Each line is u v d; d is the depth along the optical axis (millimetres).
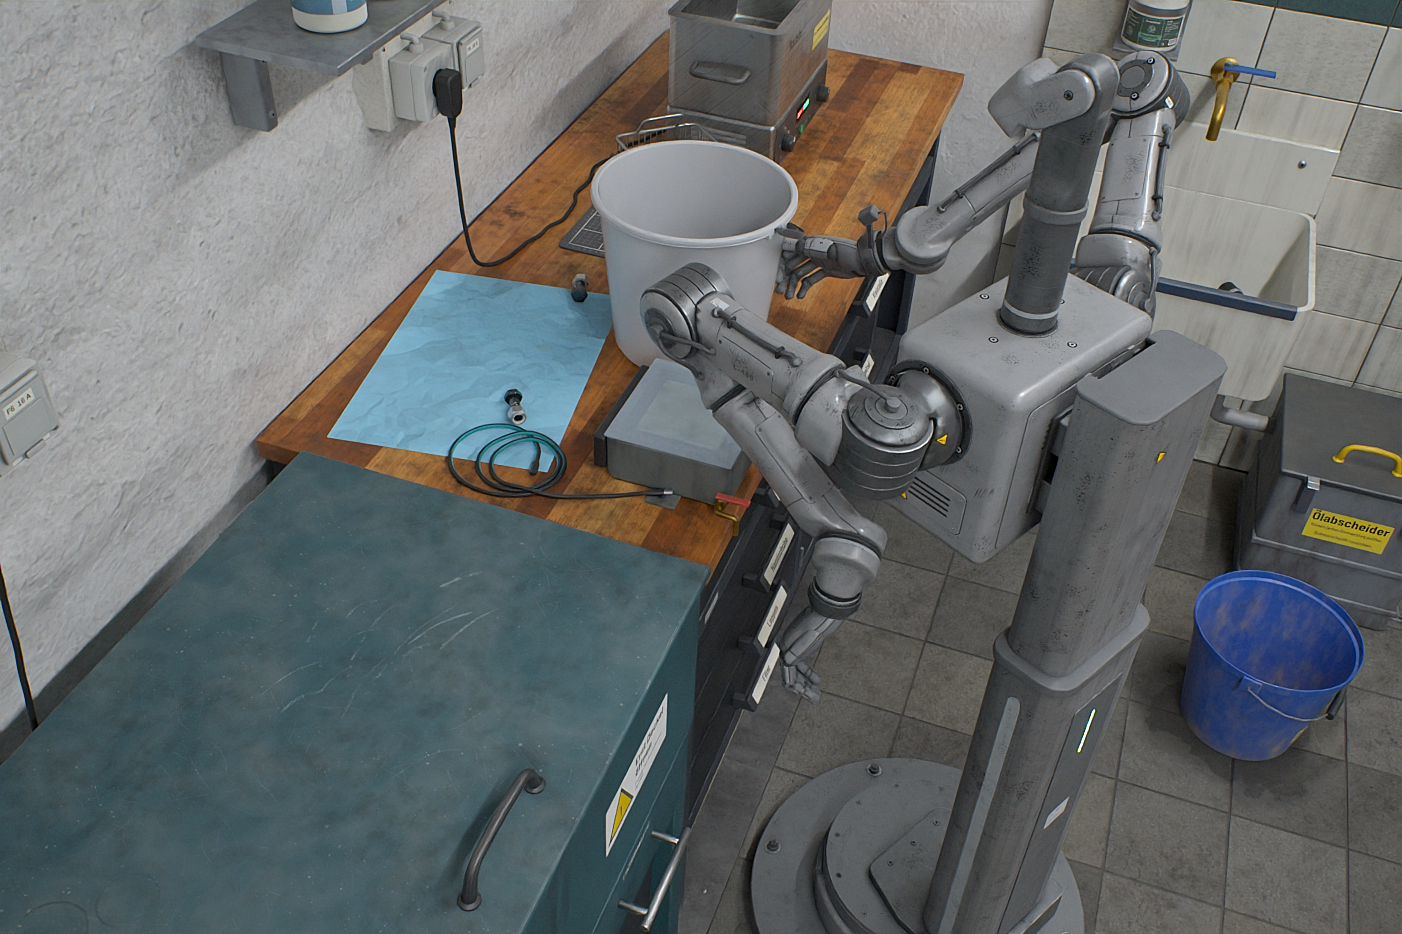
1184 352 1394
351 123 1816
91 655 1580
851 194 2289
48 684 1524
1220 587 2461
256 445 1767
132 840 1175
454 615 1399
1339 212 2639
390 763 1252
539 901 1154
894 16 2730
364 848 1181
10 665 1459
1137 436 1312
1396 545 2568
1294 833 2327
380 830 1196
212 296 1601
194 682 1313
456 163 1902
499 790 1235
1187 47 2544
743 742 2423
